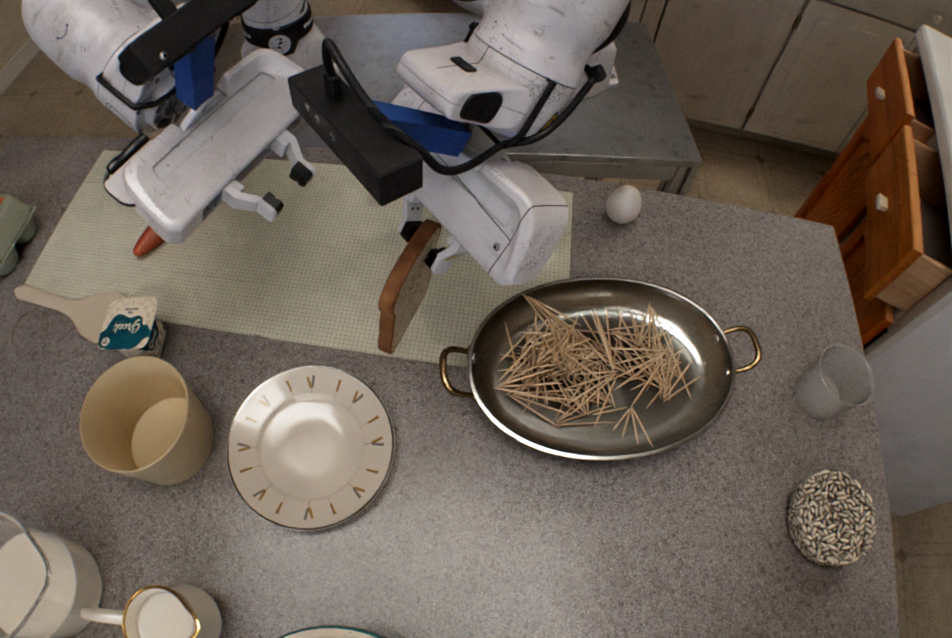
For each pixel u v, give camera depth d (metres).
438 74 0.339
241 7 0.336
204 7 0.316
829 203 1.438
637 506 0.508
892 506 1.352
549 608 0.460
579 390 0.547
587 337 0.592
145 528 0.474
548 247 0.415
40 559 0.400
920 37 1.061
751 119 1.920
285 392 0.537
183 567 0.460
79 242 0.632
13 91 2.179
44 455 0.499
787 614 0.455
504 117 0.368
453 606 0.459
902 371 0.939
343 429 0.528
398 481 0.513
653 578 0.474
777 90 1.781
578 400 0.542
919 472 1.163
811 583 0.469
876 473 0.524
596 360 0.579
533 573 0.476
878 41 1.503
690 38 1.677
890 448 1.149
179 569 0.458
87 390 0.538
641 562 0.482
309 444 0.519
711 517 0.503
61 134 2.015
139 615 0.377
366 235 0.648
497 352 0.578
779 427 0.550
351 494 0.492
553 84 0.358
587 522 0.499
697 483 0.519
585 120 0.906
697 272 0.643
